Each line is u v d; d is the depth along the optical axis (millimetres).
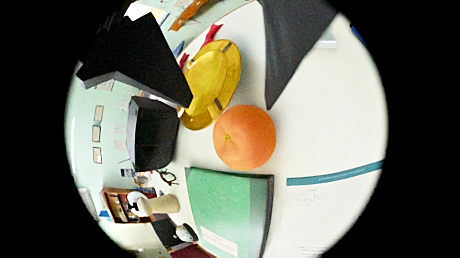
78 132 668
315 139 89
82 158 671
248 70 151
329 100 79
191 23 1210
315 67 87
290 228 79
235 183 130
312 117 93
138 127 166
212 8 950
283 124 115
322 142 83
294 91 108
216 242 138
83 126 802
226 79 145
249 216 109
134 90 1938
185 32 1393
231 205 129
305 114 99
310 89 94
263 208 100
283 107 116
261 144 89
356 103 52
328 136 79
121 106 1435
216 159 178
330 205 55
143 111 169
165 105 277
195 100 211
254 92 143
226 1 820
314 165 85
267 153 92
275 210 103
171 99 64
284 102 116
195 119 182
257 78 141
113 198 1036
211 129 192
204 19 1169
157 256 1858
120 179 1387
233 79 137
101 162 1092
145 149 190
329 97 78
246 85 152
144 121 174
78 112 674
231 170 156
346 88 61
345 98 63
